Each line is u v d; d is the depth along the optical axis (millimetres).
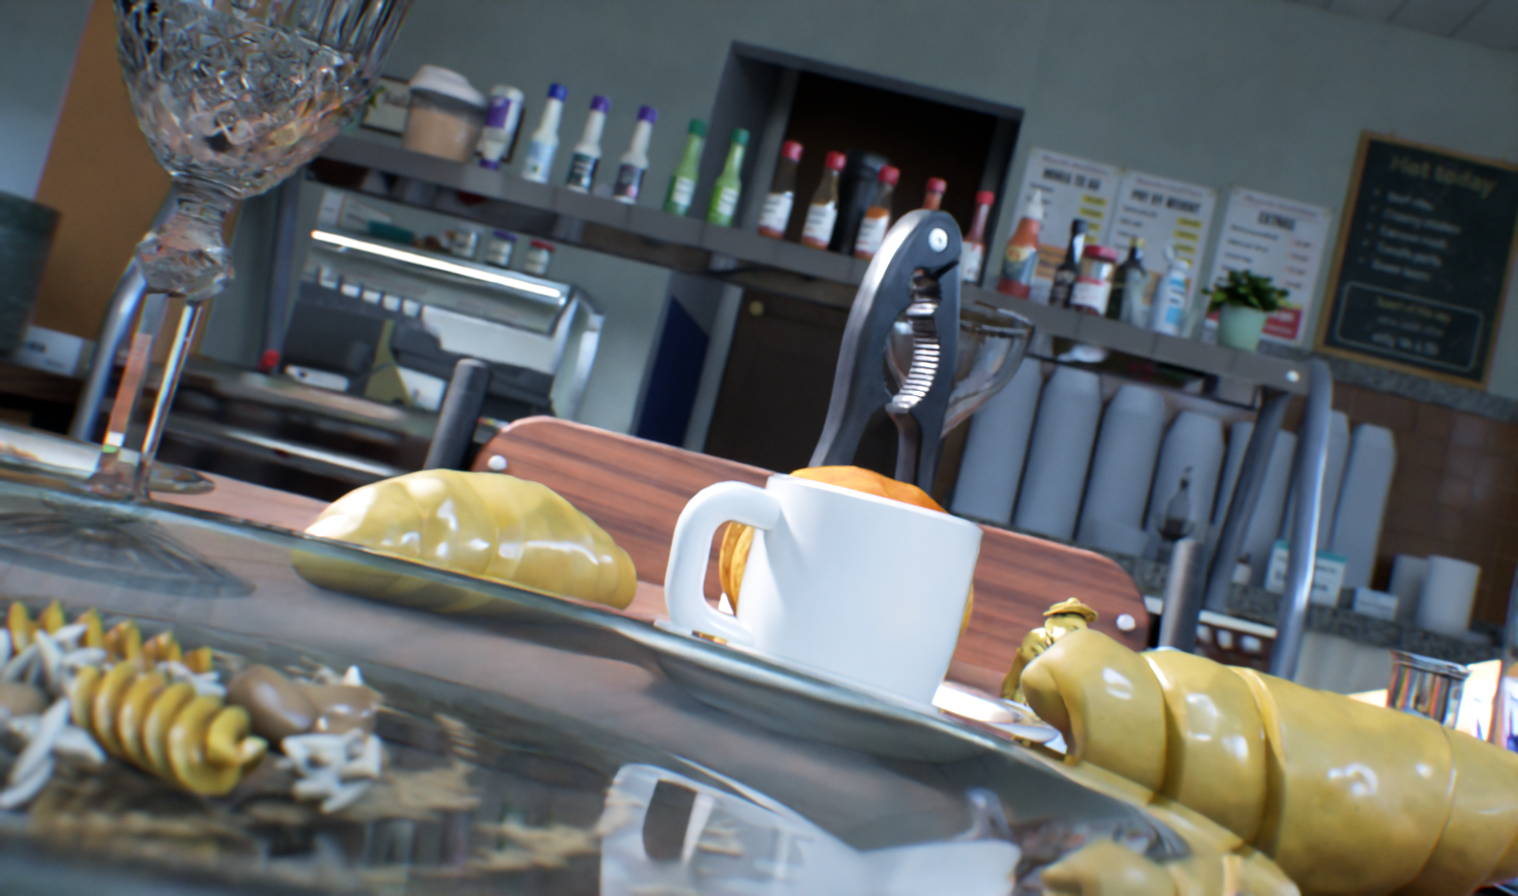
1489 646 4415
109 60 2811
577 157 2635
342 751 170
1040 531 4875
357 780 167
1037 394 5000
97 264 2774
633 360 5185
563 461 905
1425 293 5117
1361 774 288
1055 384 4972
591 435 909
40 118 5335
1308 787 283
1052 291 2636
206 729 162
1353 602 4554
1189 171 5194
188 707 162
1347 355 5098
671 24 5297
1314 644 4504
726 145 5704
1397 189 5155
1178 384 2771
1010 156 6419
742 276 2815
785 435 6354
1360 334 5111
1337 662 4458
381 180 2846
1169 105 5219
